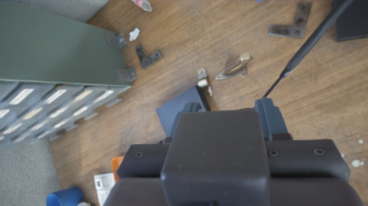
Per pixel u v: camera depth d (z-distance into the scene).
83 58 0.490
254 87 0.448
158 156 0.108
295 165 0.090
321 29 0.150
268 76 0.435
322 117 0.394
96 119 0.658
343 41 0.378
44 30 0.435
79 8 0.617
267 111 0.137
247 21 0.451
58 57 0.438
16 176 0.675
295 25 0.407
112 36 0.598
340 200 0.074
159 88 0.552
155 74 0.557
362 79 0.367
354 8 0.348
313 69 0.399
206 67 0.494
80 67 0.474
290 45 0.416
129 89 0.597
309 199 0.076
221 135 0.079
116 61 0.577
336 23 0.369
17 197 0.657
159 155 0.109
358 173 0.371
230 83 0.470
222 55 0.477
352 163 0.374
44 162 0.756
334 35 0.383
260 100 0.151
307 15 0.398
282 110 0.425
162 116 0.518
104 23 0.635
